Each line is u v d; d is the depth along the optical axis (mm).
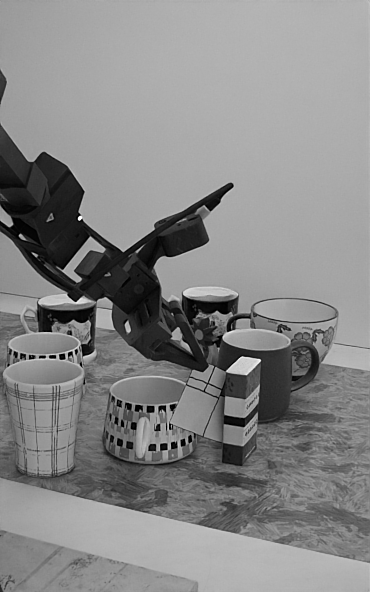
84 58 1537
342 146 1410
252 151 1466
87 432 1135
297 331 1266
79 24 1526
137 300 987
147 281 981
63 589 783
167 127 1511
